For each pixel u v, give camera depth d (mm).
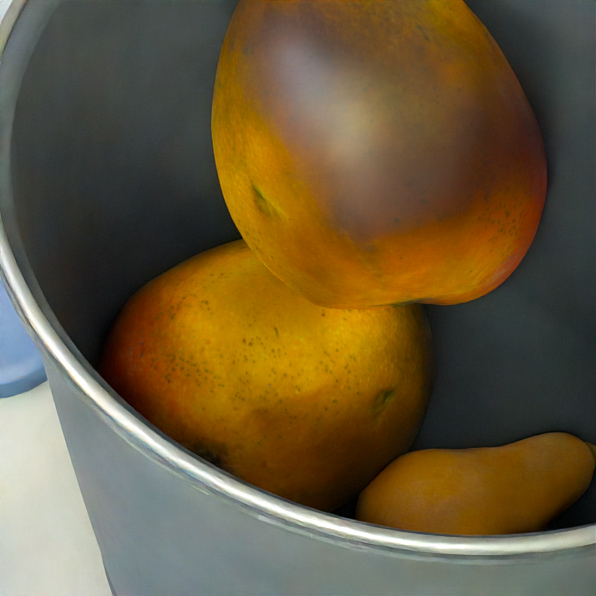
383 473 691
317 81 576
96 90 619
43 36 559
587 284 750
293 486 670
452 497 672
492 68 598
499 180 595
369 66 574
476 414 773
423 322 707
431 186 581
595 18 645
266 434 656
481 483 682
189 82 669
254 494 459
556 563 478
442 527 668
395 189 580
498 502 682
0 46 537
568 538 447
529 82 689
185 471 465
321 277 612
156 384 666
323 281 614
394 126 574
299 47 580
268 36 588
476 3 665
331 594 510
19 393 789
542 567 479
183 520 517
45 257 607
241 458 665
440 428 769
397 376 677
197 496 493
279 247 612
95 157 643
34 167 578
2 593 739
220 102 612
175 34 642
